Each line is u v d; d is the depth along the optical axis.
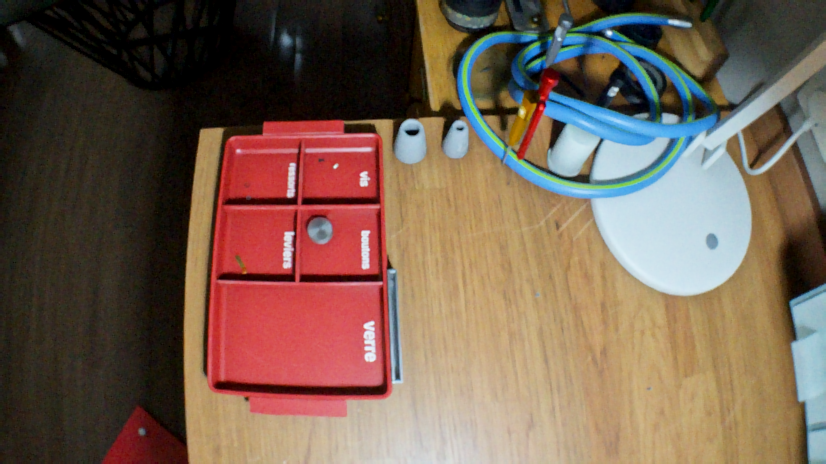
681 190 0.415
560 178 0.438
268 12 1.565
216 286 0.351
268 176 0.415
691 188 0.416
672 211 0.403
